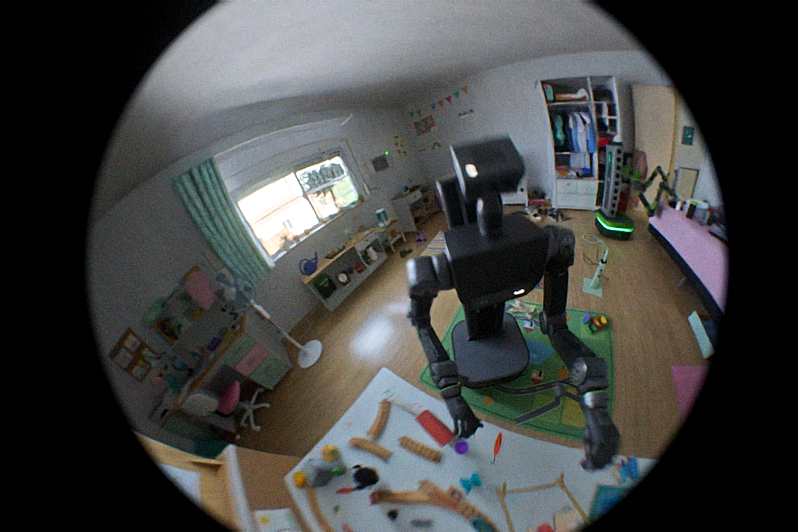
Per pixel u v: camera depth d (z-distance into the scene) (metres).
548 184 2.245
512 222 0.396
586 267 1.085
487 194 0.315
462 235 0.431
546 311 0.438
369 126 2.399
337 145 2.065
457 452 0.261
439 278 0.404
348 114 2.034
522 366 0.637
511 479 0.150
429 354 0.504
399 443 0.343
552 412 0.478
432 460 0.269
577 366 0.202
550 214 1.938
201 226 0.750
